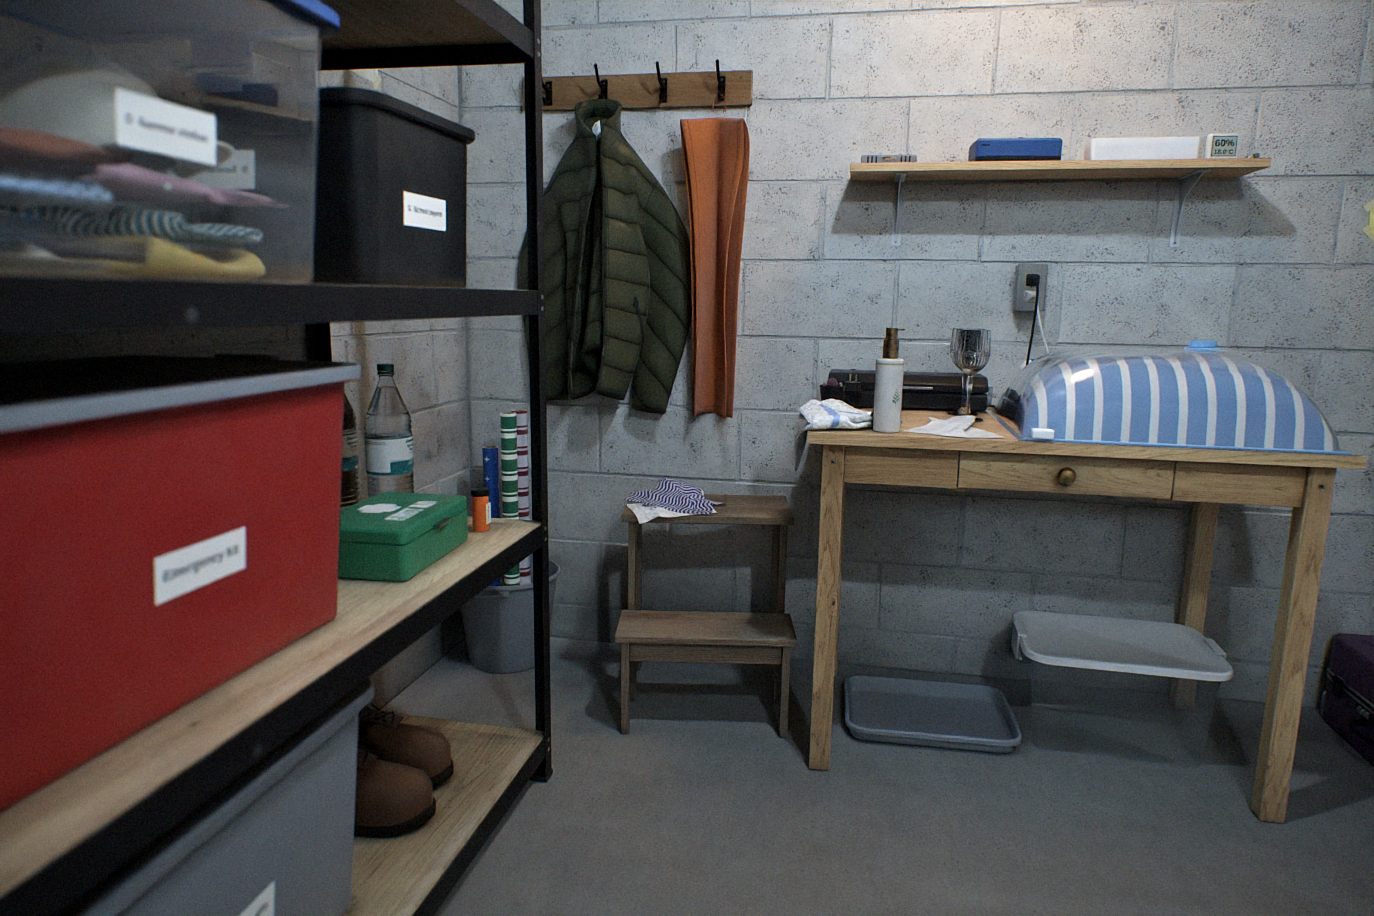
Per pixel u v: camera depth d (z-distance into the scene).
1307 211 2.046
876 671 2.415
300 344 1.771
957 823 1.716
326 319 1.011
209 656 0.977
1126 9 2.045
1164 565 2.243
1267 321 2.100
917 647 2.404
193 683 0.958
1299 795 1.835
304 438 1.090
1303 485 1.628
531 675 2.354
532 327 1.703
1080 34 2.072
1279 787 1.719
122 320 0.733
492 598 2.287
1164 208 2.102
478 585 1.460
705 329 2.322
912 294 2.248
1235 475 1.648
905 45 2.151
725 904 1.476
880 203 2.224
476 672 2.367
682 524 2.473
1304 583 1.646
